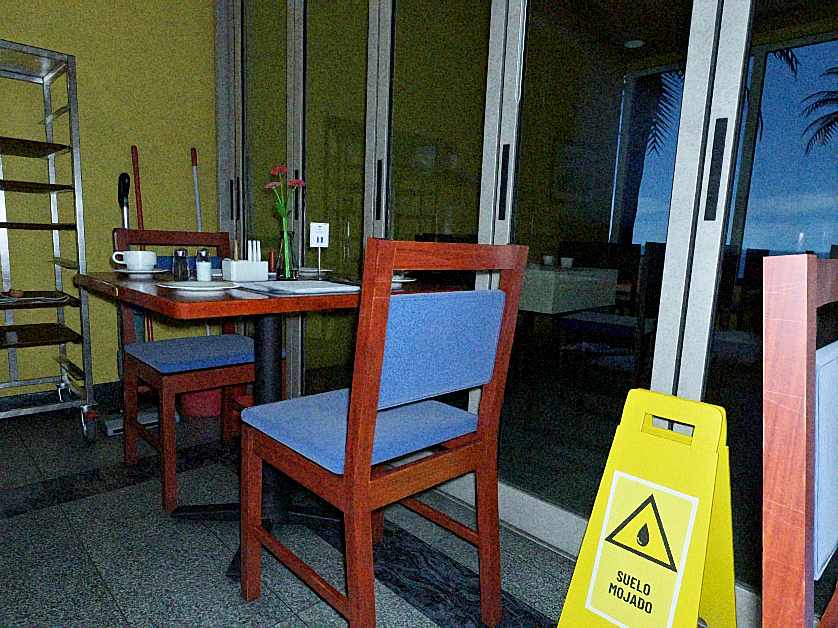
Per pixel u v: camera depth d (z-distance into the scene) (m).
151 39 2.670
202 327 3.050
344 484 0.974
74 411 2.589
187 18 2.770
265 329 1.521
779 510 0.482
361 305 0.898
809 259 0.459
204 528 1.615
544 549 1.577
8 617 1.217
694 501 1.045
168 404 1.654
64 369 2.541
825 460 0.504
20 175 2.388
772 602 0.492
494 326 1.137
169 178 2.818
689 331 1.255
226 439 2.278
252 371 1.837
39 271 2.485
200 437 2.327
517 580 1.426
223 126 2.931
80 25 2.462
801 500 0.469
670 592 1.045
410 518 1.721
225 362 1.751
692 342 1.252
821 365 0.495
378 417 1.215
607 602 1.122
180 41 2.763
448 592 1.366
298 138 2.381
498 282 1.646
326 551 1.522
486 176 1.647
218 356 1.752
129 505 1.731
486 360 1.146
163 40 2.708
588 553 1.168
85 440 2.213
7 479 1.873
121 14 2.567
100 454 2.111
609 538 1.143
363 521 0.973
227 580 1.378
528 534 1.647
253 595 1.305
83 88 2.504
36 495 1.771
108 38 2.545
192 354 1.754
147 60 2.671
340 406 1.284
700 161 1.219
